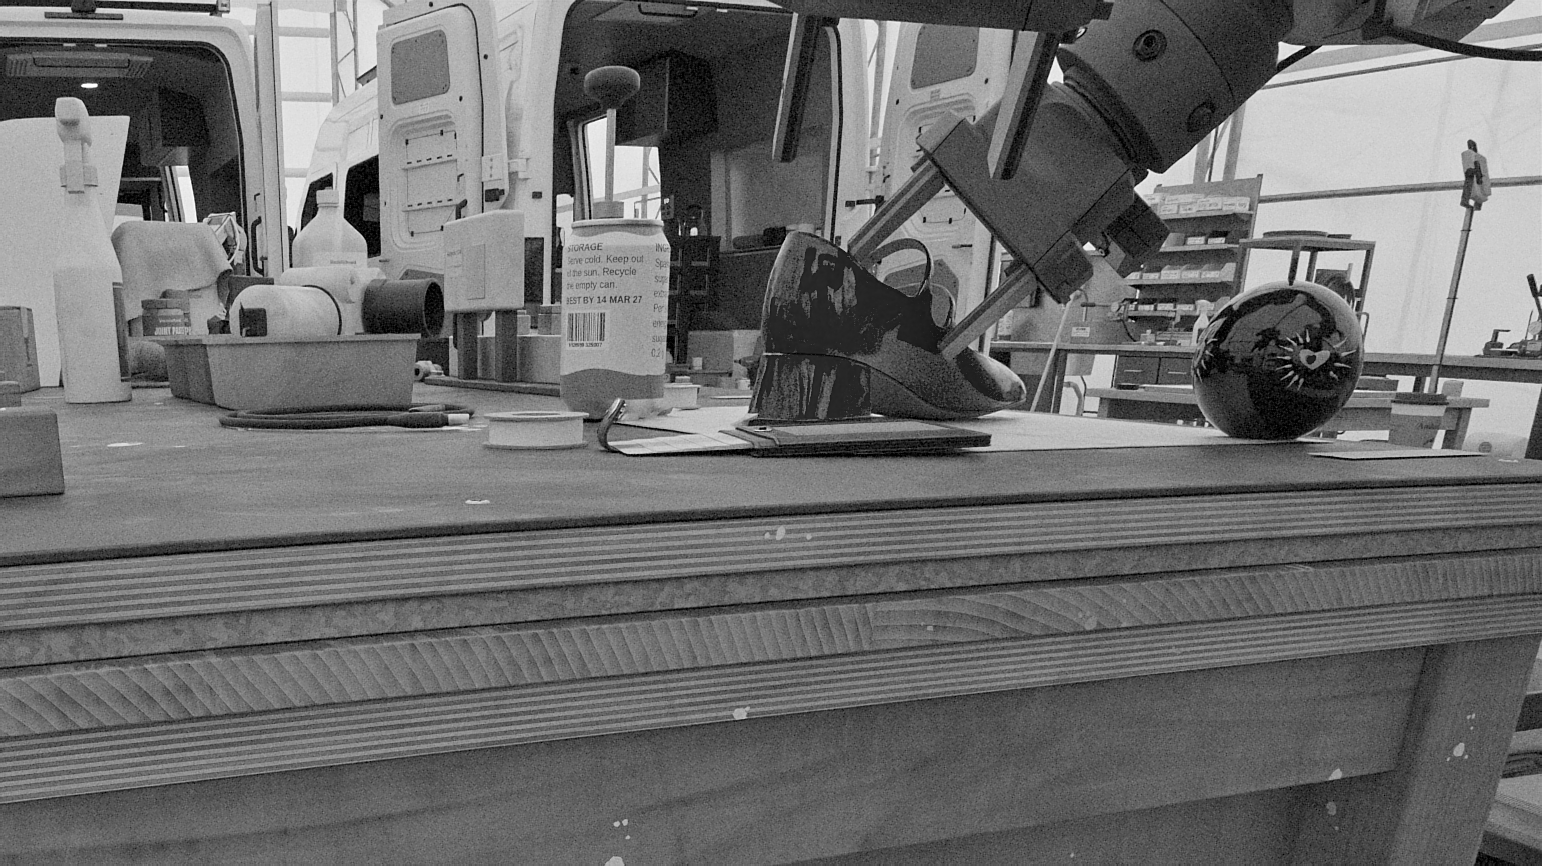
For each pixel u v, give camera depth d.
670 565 0.413
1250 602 0.490
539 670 0.409
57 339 1.781
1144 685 0.528
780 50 6.633
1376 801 0.610
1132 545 0.466
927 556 0.441
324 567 0.380
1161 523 0.466
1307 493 0.484
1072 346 7.971
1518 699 0.593
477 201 6.069
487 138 5.941
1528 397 6.286
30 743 0.376
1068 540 0.456
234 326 1.725
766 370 0.696
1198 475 0.500
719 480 0.487
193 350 1.129
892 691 0.461
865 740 0.495
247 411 0.890
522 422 0.625
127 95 7.846
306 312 1.733
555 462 0.563
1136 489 0.460
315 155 9.431
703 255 7.679
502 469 0.538
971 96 5.567
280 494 0.468
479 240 1.232
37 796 0.382
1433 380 4.634
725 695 0.440
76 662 0.376
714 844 0.491
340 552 0.379
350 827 0.443
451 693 0.410
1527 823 2.111
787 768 0.488
